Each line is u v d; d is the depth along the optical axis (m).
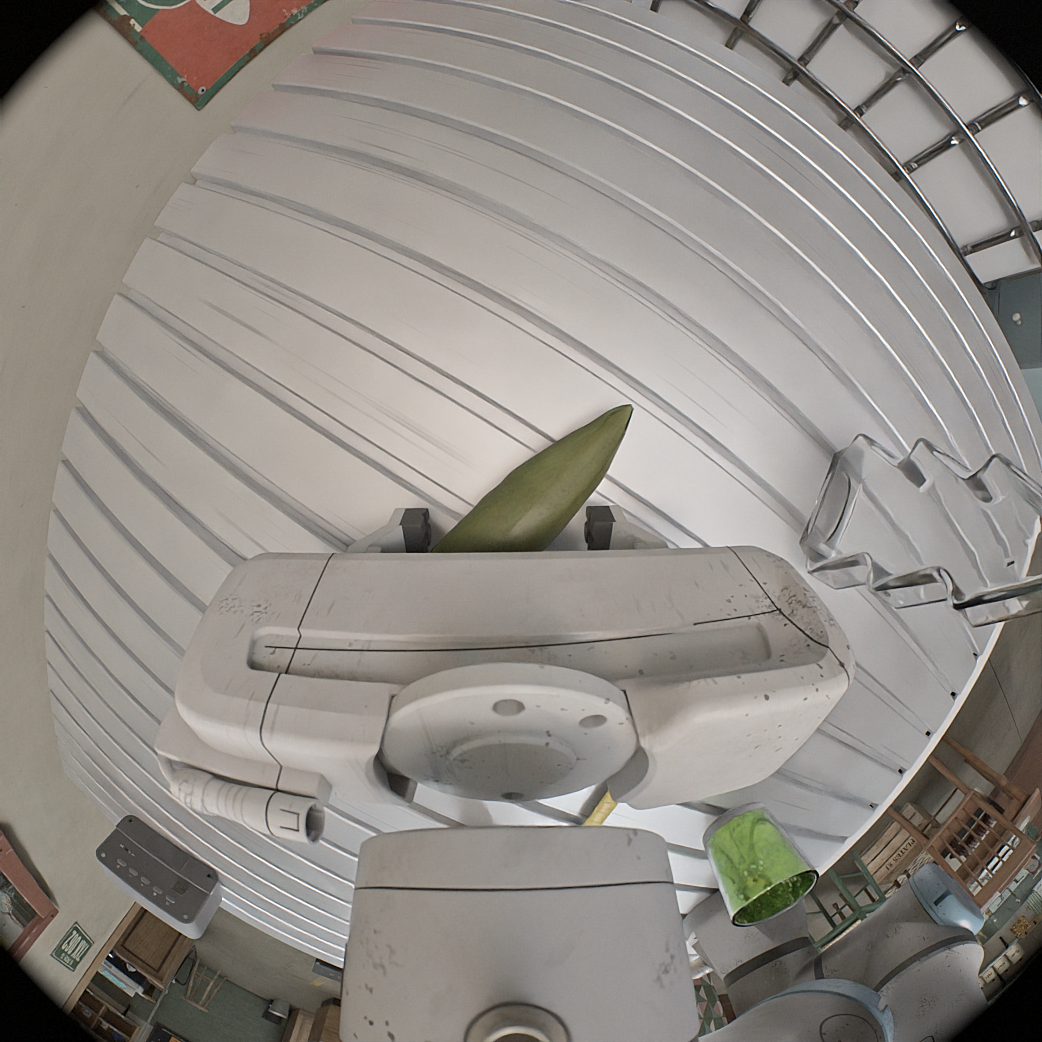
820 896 1.413
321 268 0.174
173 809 0.230
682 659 0.096
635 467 0.193
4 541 0.167
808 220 0.171
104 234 0.150
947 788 1.342
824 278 0.179
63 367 0.181
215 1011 1.211
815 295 0.180
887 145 0.368
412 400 0.187
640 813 0.227
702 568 0.124
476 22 0.142
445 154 0.165
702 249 0.181
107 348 0.172
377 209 0.170
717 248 0.176
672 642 0.101
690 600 0.111
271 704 0.077
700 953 0.224
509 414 0.192
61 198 0.090
